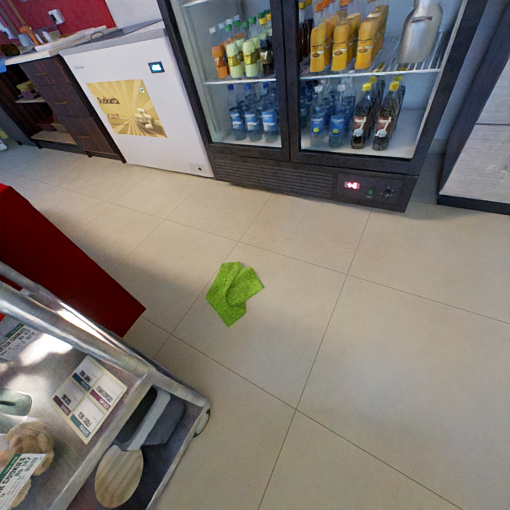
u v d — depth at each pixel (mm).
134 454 698
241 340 1007
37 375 526
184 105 1438
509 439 676
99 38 1773
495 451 667
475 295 939
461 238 1109
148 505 606
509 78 790
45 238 766
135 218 1725
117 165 2362
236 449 781
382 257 1127
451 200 1214
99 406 458
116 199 1948
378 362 859
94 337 350
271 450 762
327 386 843
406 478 668
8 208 676
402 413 757
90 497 656
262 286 1141
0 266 610
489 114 873
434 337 874
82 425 442
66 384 498
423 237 1153
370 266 1109
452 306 929
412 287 1008
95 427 436
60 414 463
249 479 729
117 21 1943
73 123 2232
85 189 2168
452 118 1359
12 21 2512
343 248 1203
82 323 592
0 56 2290
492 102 848
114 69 1505
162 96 1472
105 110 1843
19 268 731
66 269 839
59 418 460
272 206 1514
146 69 1386
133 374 439
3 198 663
